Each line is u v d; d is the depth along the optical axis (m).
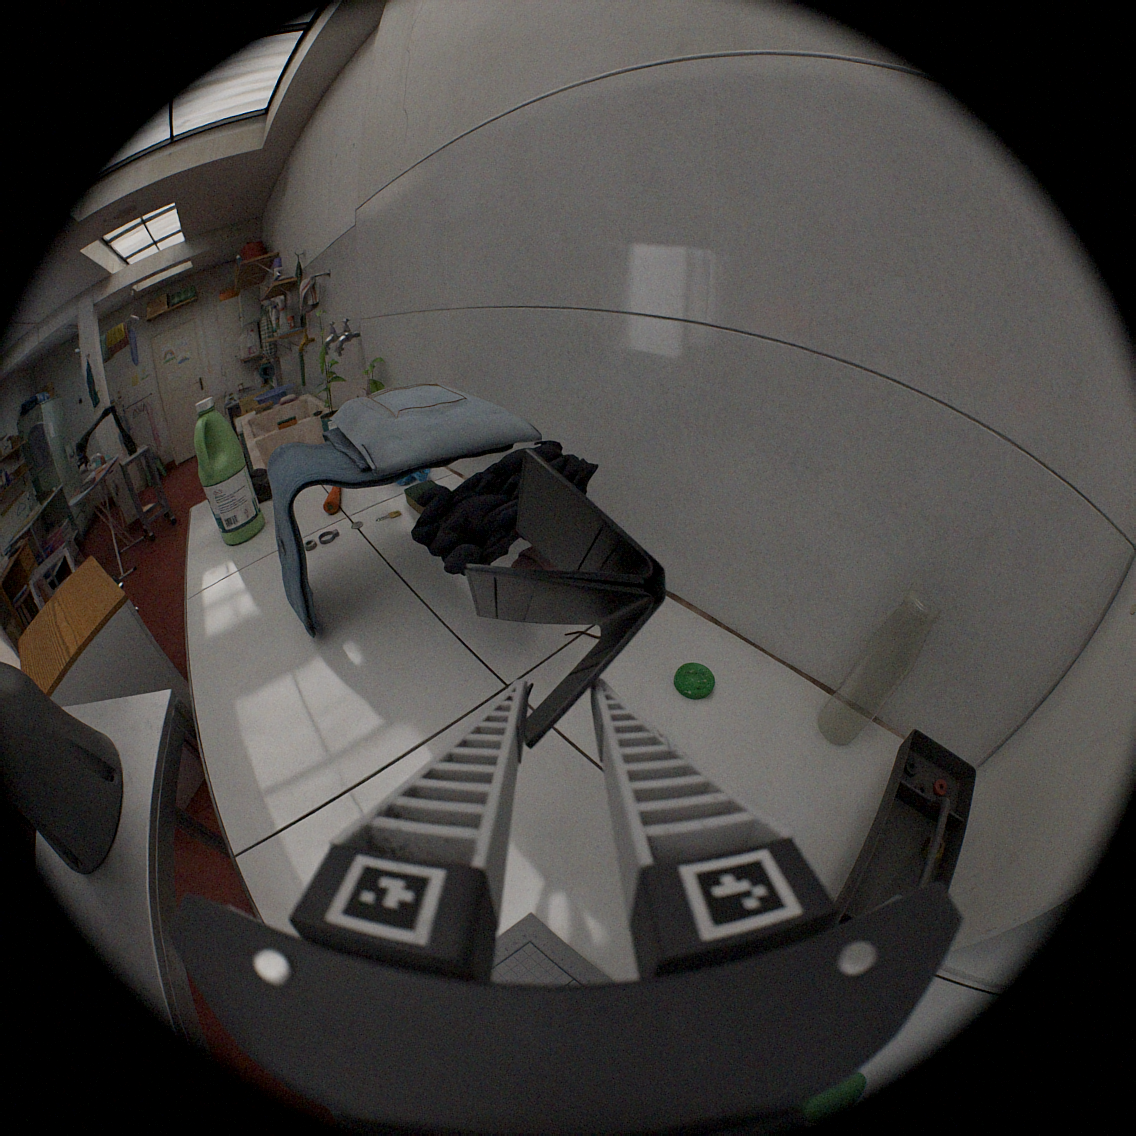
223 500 0.601
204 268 2.760
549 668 0.472
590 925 0.246
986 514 0.224
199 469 0.562
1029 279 0.091
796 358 0.313
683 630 0.521
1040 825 0.100
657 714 0.422
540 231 0.434
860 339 0.257
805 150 0.176
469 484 0.397
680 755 0.103
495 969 0.208
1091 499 0.117
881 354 0.249
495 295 0.553
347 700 0.418
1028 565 0.196
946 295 0.171
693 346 0.385
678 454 0.466
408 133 0.470
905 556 0.307
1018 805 0.149
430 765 0.097
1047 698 0.183
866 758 0.349
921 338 0.212
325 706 0.407
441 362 0.742
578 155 0.327
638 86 0.216
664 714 0.421
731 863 0.058
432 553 0.372
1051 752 0.137
